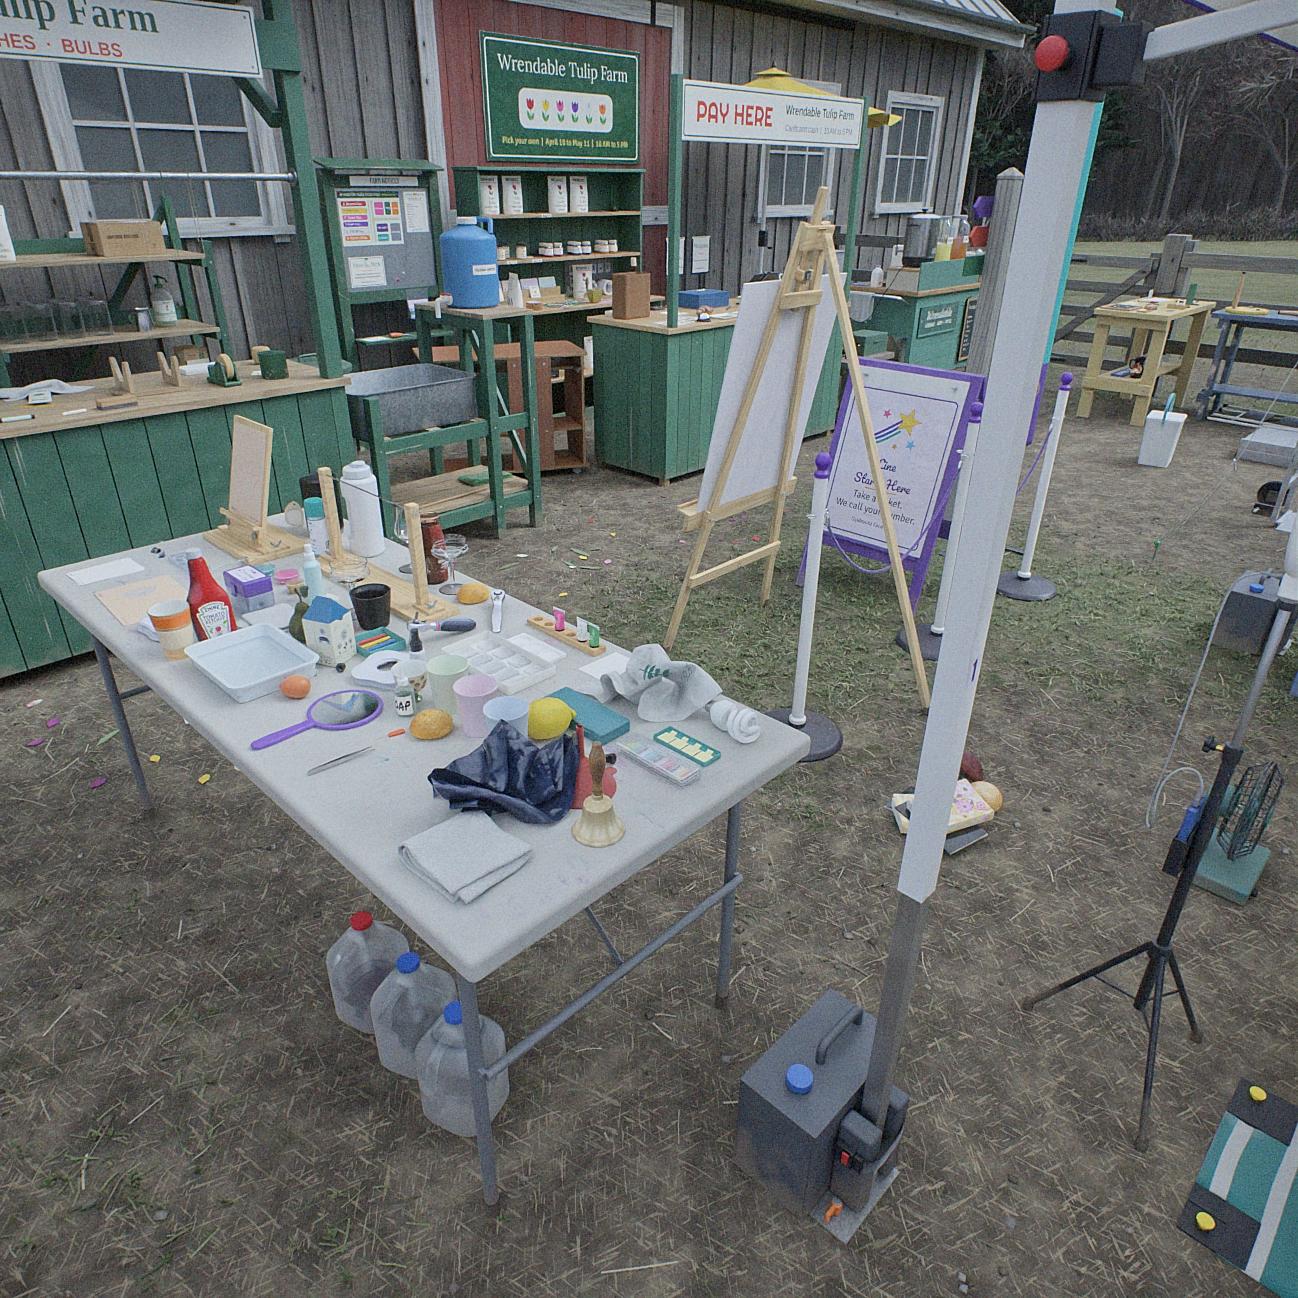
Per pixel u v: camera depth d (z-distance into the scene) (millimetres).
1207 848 2441
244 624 1987
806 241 2791
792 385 3214
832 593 4027
